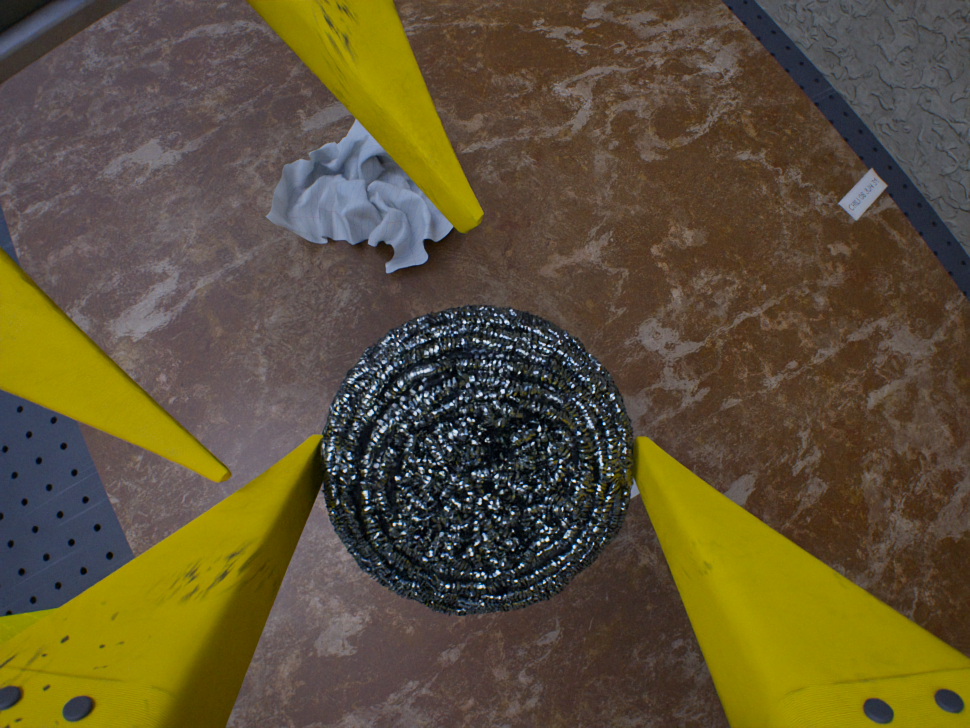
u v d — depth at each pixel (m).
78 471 0.455
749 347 0.520
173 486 0.457
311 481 0.158
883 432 0.508
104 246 0.506
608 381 0.159
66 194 0.518
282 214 0.492
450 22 0.596
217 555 0.115
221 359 0.486
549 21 0.605
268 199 0.528
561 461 0.151
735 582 0.109
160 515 0.450
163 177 0.528
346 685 0.427
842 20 0.661
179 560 0.113
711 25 0.621
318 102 0.559
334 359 0.493
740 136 0.582
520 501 0.155
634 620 0.453
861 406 0.513
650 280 0.531
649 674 0.443
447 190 0.167
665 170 0.564
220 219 0.520
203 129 0.544
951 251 0.567
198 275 0.505
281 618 0.437
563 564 0.160
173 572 0.109
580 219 0.543
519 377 0.151
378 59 0.156
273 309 0.501
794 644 0.093
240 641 0.107
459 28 0.595
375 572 0.159
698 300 0.529
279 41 0.577
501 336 0.152
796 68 0.616
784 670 0.088
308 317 0.501
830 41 0.692
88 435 0.462
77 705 0.077
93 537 0.442
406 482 0.147
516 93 0.576
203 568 0.111
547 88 0.580
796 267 0.546
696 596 0.120
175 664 0.088
